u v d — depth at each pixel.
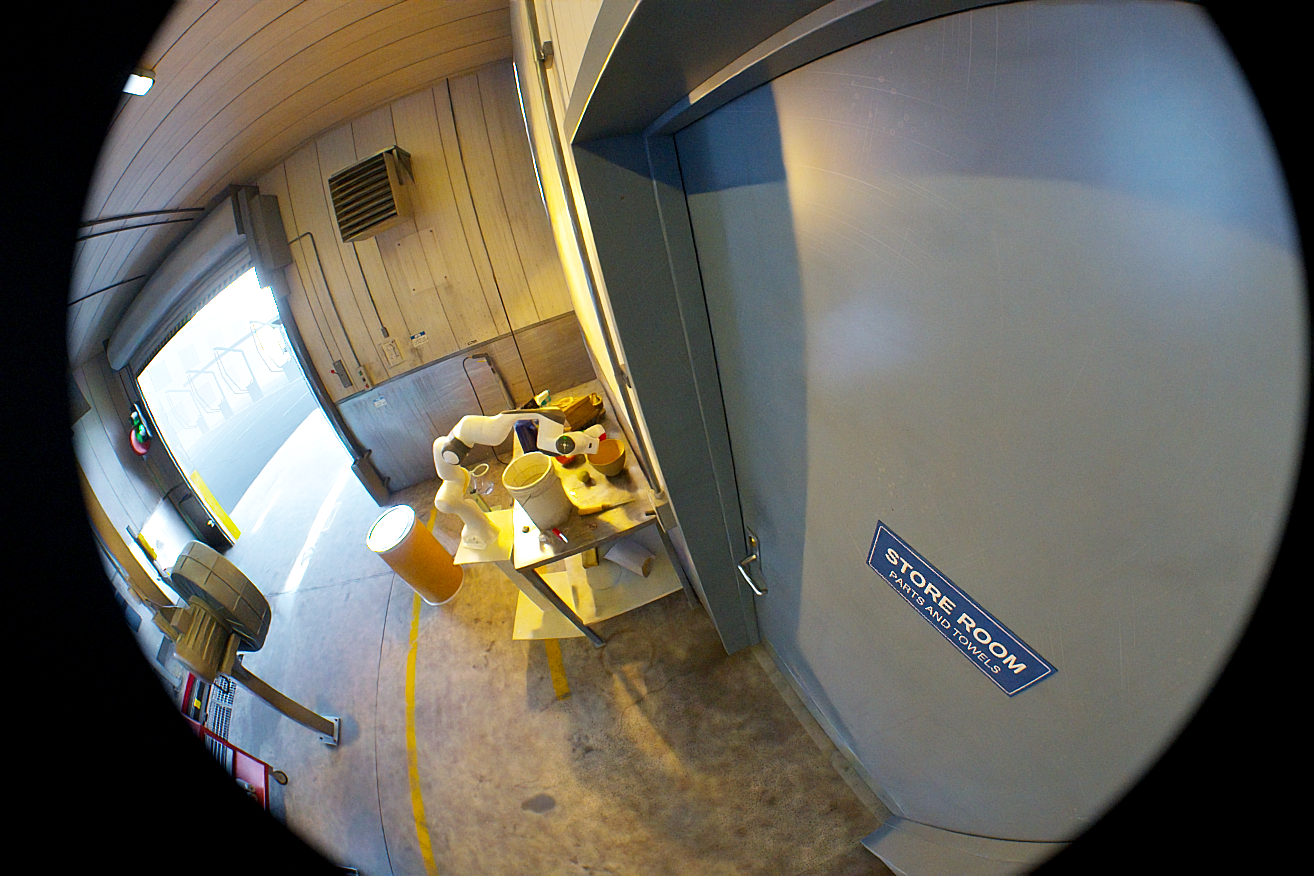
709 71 0.288
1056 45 0.074
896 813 0.409
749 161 0.394
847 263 0.316
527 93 1.374
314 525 2.383
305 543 2.111
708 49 0.231
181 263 0.865
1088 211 0.106
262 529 2.168
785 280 0.421
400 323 2.553
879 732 0.478
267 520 2.341
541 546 1.229
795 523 0.623
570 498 1.467
